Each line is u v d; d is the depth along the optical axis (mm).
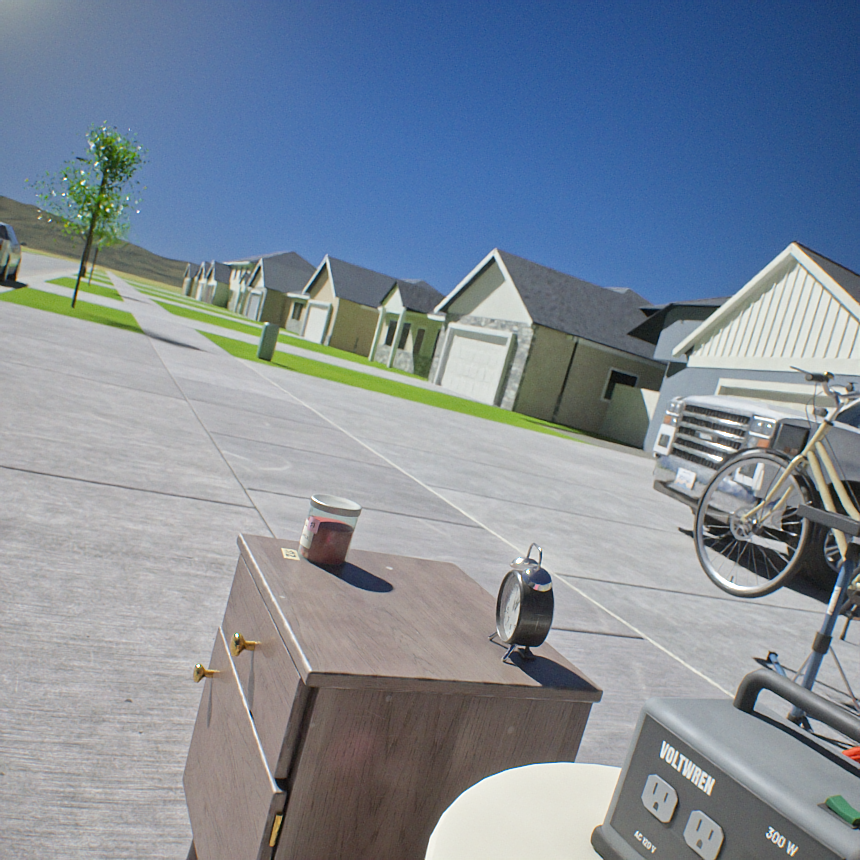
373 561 1290
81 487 3382
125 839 1327
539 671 1002
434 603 1159
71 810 1354
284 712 876
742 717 661
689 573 5330
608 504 7864
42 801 1350
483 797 710
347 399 11809
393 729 895
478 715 941
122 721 1700
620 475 11778
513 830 670
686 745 606
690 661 3315
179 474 4116
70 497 3196
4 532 2596
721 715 653
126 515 3171
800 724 2844
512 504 6167
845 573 2772
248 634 1080
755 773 558
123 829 1351
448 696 916
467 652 998
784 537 6614
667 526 7438
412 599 1149
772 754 596
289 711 861
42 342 8280
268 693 944
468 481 6754
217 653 1220
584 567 4584
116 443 4436
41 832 1267
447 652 979
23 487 3144
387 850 931
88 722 1654
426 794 935
